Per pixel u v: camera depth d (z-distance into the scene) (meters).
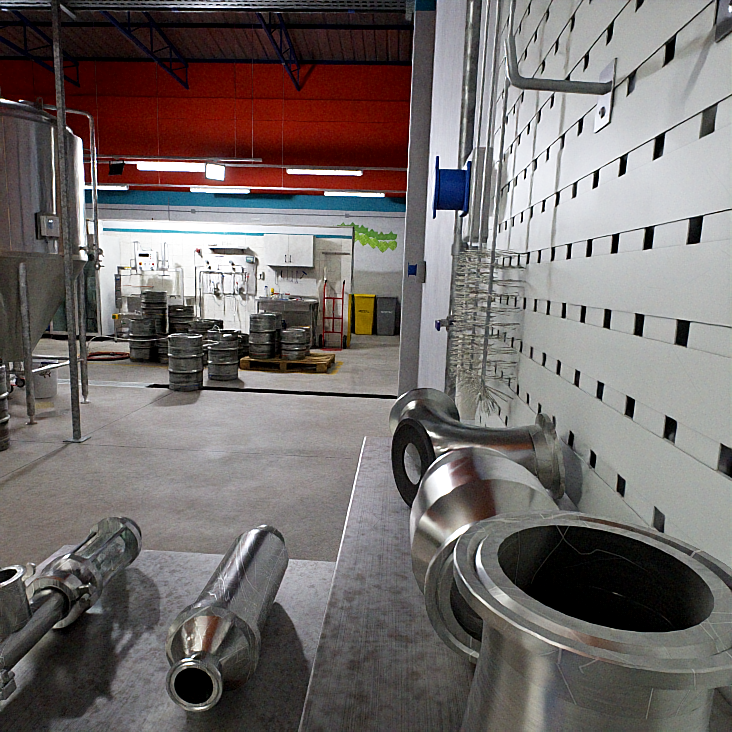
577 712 0.082
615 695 0.079
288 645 0.589
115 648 0.575
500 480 0.189
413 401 0.382
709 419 0.186
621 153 0.271
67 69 12.739
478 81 1.078
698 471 0.191
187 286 10.364
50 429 4.411
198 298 10.386
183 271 10.325
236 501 3.142
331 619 0.200
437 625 0.172
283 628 0.617
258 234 10.134
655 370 0.226
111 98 12.711
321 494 3.286
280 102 12.498
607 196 0.287
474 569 0.097
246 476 3.536
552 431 0.303
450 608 0.171
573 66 0.357
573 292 0.337
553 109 0.402
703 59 0.199
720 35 0.187
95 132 12.920
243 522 2.879
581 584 0.115
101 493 3.187
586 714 0.081
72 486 3.275
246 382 6.612
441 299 1.781
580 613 0.116
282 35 11.362
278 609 0.652
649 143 0.242
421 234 3.394
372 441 0.422
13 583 0.516
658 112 0.233
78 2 3.744
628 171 0.264
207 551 2.566
